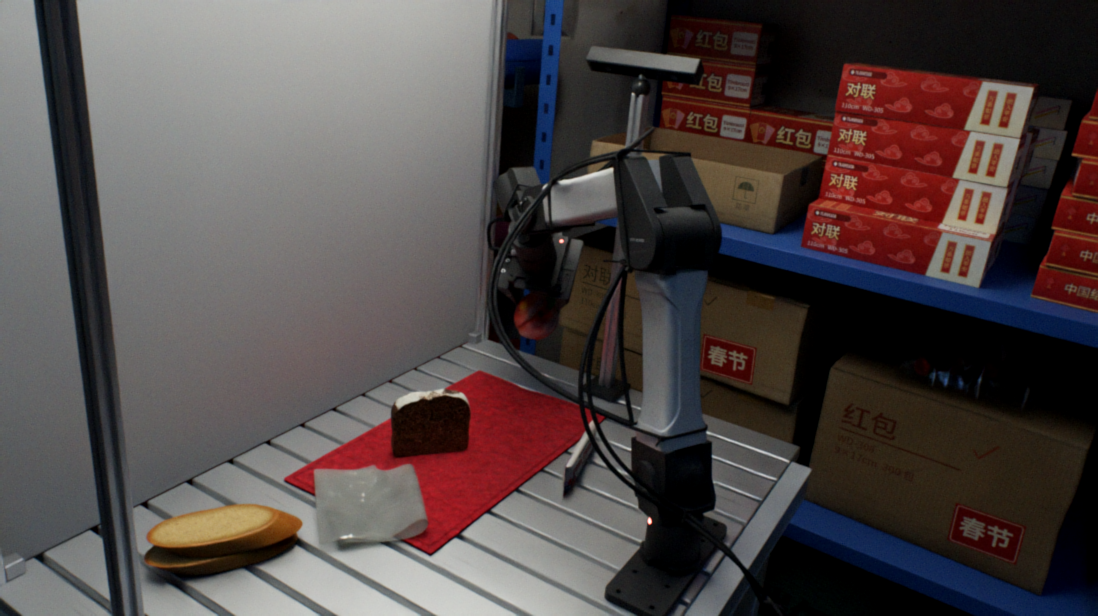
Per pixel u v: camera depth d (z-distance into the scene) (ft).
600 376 4.404
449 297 4.630
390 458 3.638
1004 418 4.096
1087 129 3.535
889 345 4.869
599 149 4.905
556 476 3.663
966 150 3.906
